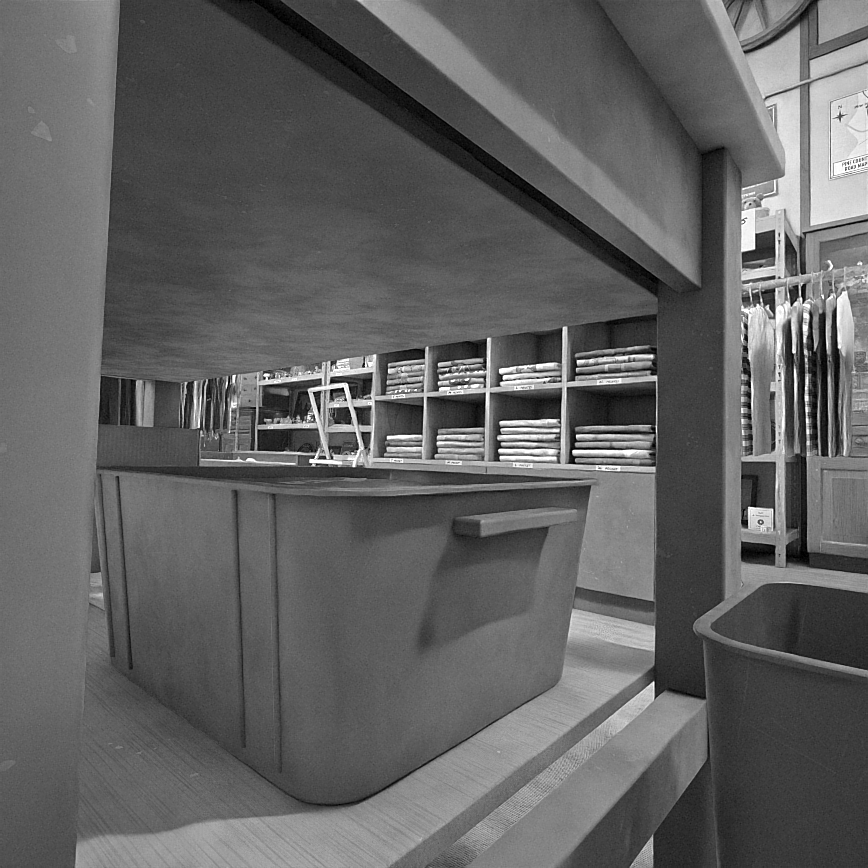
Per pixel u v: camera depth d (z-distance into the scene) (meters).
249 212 0.422
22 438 0.120
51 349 0.124
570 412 1.965
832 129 3.131
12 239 0.119
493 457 2.175
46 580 0.123
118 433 0.979
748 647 0.297
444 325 0.773
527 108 0.322
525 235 0.453
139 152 0.341
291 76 0.268
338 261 0.526
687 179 0.549
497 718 0.458
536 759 0.413
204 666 0.416
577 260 0.506
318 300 0.662
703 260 0.583
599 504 1.844
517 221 0.426
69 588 0.126
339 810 0.342
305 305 0.686
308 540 0.327
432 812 0.342
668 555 0.592
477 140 0.318
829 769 0.275
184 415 5.299
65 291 0.126
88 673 0.538
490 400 2.163
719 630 0.355
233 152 0.338
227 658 0.392
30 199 0.121
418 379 2.452
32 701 0.121
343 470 0.826
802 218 3.202
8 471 0.118
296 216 0.427
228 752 0.404
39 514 0.122
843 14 3.127
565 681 0.549
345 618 0.330
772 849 0.291
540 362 2.431
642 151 0.458
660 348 0.608
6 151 0.118
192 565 0.420
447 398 2.434
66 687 0.126
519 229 0.441
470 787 0.369
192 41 0.247
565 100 0.357
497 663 0.449
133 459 0.998
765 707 0.293
